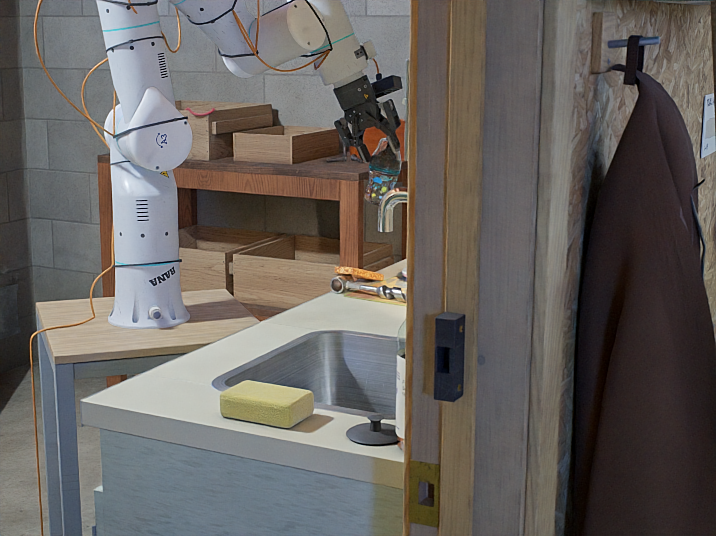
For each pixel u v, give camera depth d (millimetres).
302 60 4062
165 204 2203
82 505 3436
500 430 1162
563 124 1119
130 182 2190
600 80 1280
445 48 1112
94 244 4640
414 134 1157
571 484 1342
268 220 4248
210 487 1522
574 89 1193
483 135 1111
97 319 2284
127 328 2220
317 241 4094
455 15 1090
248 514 1502
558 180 1122
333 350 1949
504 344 1142
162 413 1547
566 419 1293
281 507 1476
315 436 1465
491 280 1136
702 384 1188
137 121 2082
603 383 1261
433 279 1164
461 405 1164
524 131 1092
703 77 1827
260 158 3734
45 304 2401
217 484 1516
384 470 1396
